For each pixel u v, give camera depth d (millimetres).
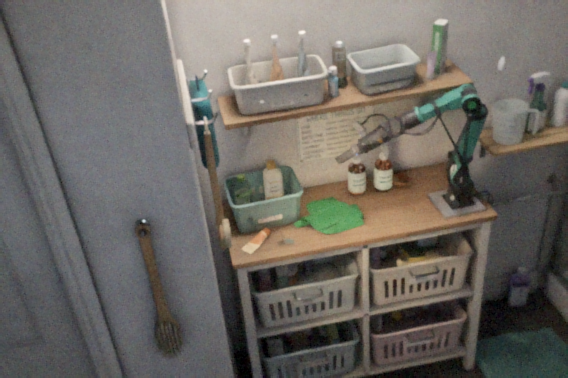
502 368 2761
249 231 2321
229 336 2885
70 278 1541
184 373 1819
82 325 1638
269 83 2053
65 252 1498
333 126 2404
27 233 1545
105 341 1673
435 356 2713
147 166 1433
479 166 2646
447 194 2341
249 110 2109
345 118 2395
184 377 1828
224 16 2101
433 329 2606
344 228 2290
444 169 2554
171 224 1531
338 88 2168
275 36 2091
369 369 2662
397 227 2285
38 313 1683
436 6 2226
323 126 2396
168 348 1694
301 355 2543
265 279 2480
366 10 2184
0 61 1234
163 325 1662
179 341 1704
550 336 2880
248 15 2115
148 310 1665
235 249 2259
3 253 1571
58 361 1788
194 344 1765
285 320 2432
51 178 1387
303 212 2401
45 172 1377
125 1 1231
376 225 2303
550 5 2310
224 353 1807
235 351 2946
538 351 2819
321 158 2472
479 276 2476
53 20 1226
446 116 2481
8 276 1614
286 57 2220
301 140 2411
